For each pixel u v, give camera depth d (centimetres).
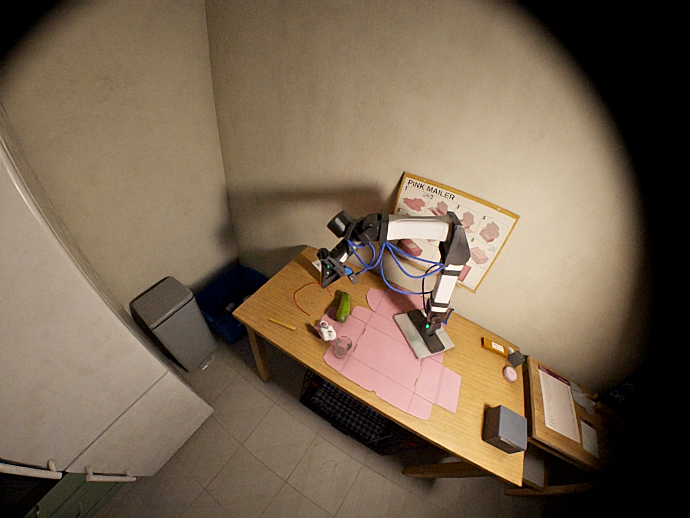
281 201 110.6
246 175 113.5
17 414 27.6
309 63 58.4
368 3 35.8
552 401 48.7
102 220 77.2
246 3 50.1
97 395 47.2
